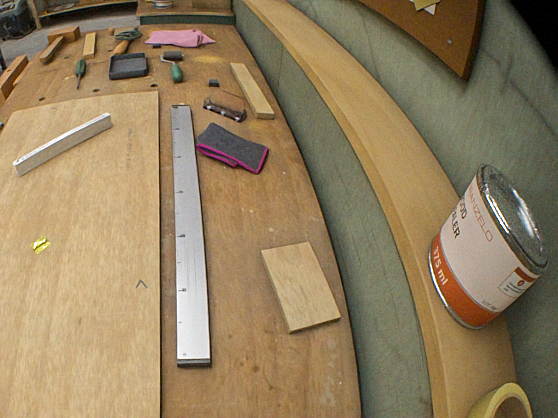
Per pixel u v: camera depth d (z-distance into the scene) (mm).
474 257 136
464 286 151
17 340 506
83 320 514
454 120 199
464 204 143
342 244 552
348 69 337
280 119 736
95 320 512
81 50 1039
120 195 624
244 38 1064
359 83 317
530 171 108
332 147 541
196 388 466
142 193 622
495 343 154
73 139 697
